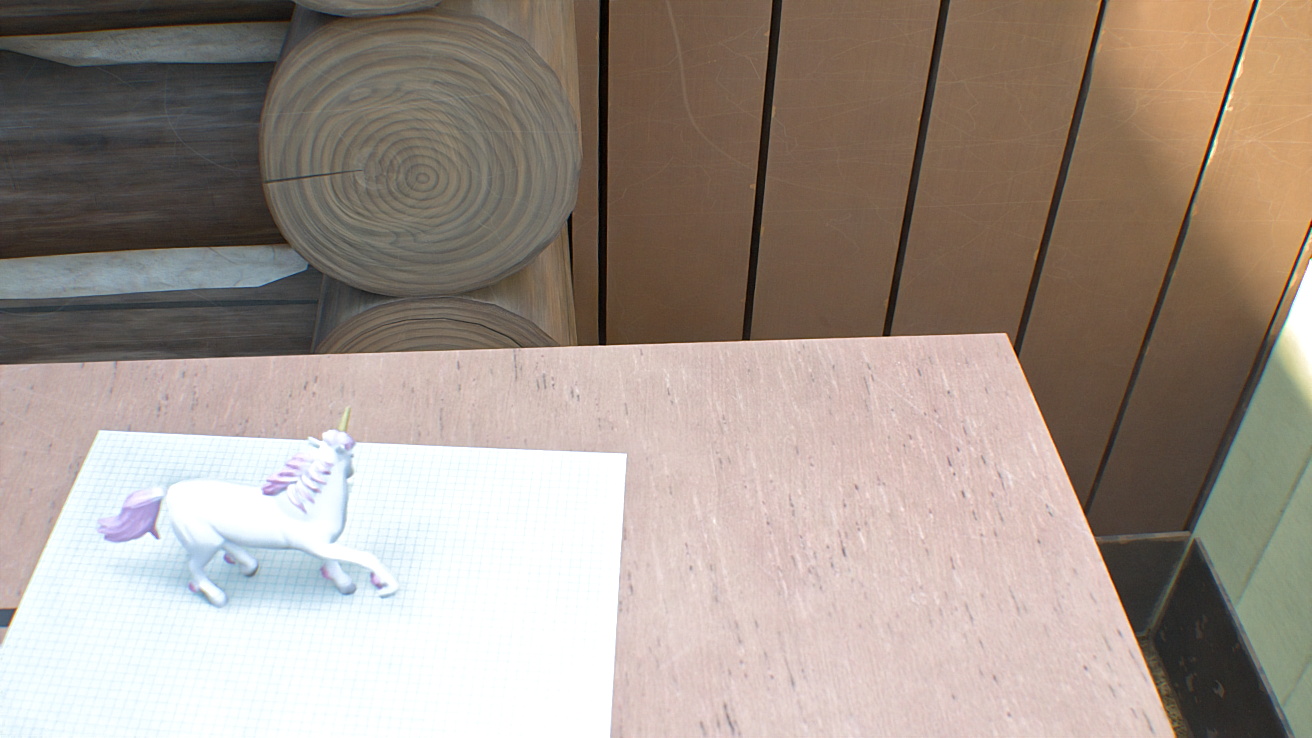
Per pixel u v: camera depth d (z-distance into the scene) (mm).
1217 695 1449
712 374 779
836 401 765
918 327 1265
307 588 645
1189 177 1174
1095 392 1345
